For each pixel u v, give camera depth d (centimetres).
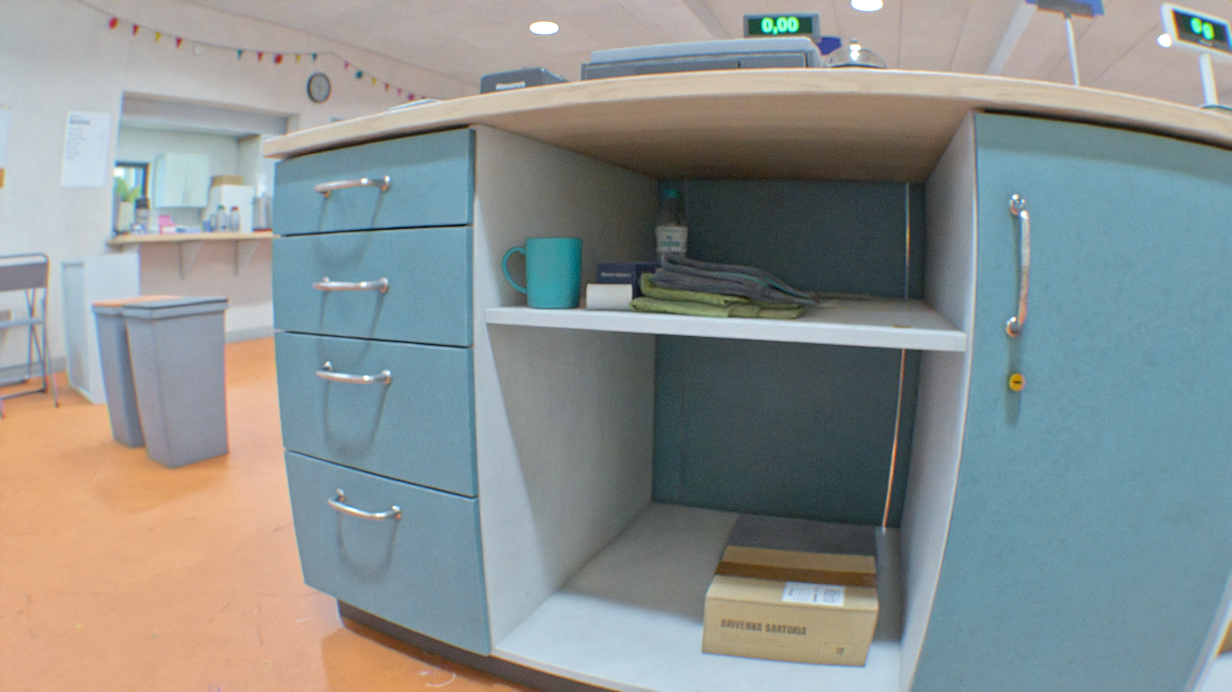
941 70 615.5
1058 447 58.6
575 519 118.7
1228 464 48.6
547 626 100.1
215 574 119.0
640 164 125.0
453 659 102.0
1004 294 59.8
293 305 98.2
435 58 657.5
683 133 90.7
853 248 134.7
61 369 322.8
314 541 103.5
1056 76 545.3
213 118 461.2
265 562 129.4
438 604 93.3
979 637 63.3
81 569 103.5
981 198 59.6
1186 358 51.0
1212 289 48.7
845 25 525.5
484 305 88.0
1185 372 51.1
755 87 65.6
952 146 77.7
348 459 96.8
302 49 517.0
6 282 208.8
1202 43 78.4
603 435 128.8
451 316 85.6
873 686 79.4
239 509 157.3
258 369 369.8
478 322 86.9
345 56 571.9
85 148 324.9
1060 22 358.6
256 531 145.2
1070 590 58.4
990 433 61.7
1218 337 48.7
